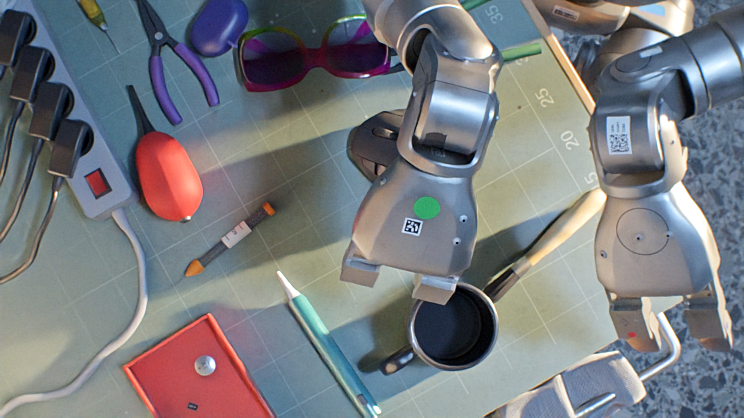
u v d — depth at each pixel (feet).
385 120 3.389
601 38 6.497
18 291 3.451
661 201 2.335
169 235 3.463
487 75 2.295
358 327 3.443
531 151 3.479
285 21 3.508
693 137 6.457
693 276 2.385
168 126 3.486
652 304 3.447
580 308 3.446
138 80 3.496
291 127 3.485
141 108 3.425
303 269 3.455
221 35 3.379
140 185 3.473
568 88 3.493
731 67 2.333
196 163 3.478
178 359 3.427
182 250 3.459
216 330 3.361
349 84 3.494
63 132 3.287
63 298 3.449
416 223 2.405
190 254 3.459
